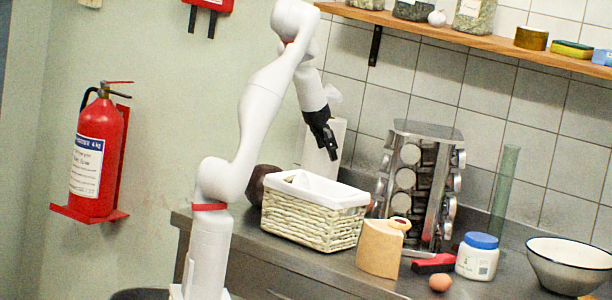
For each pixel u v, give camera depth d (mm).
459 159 2979
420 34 3093
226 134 3746
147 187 3948
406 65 3366
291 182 3088
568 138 3128
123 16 3927
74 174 3881
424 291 2773
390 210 3017
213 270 2696
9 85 4031
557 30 3113
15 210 4213
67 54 4082
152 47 3873
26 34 4035
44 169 4200
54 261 4221
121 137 3895
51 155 4174
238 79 3698
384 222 2861
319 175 3398
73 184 3888
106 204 3909
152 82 3889
